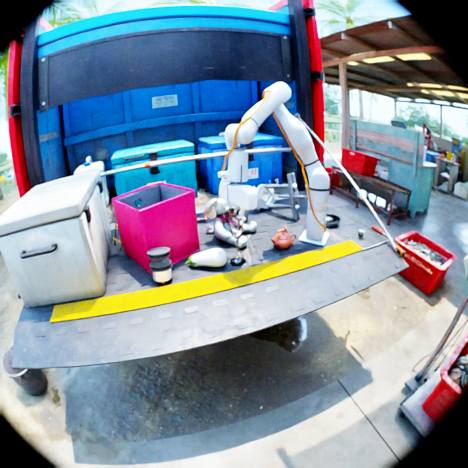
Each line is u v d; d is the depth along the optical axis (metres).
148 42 1.248
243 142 0.891
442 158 4.407
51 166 1.578
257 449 0.932
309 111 1.692
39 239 0.765
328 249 1.154
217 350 1.573
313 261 1.077
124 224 1.100
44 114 1.385
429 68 2.786
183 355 1.540
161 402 1.212
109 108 1.895
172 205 1.047
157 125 2.077
